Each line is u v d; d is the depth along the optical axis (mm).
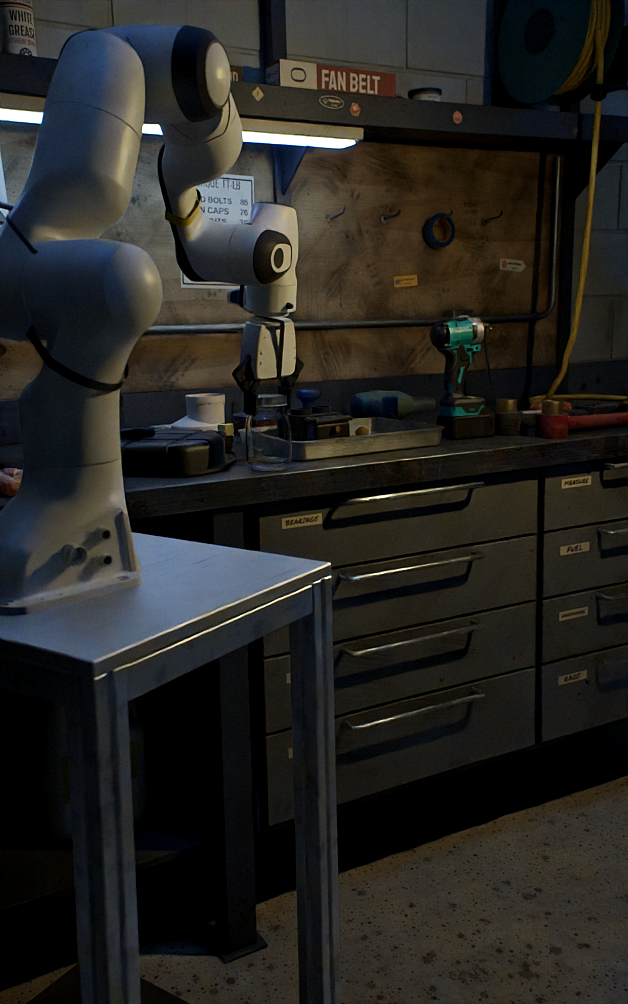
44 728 1799
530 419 2155
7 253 1057
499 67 2628
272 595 1070
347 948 1816
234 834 1770
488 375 2805
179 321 2324
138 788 1851
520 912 1913
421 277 2649
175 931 1878
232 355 2405
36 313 1038
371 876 2033
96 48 1075
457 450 1913
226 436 1947
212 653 994
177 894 1991
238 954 1799
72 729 885
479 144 2655
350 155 2486
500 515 1993
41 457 1066
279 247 1537
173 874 2059
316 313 2505
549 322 2898
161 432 1860
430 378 2705
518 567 2039
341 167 2478
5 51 1914
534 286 2849
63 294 1008
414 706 1955
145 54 1147
